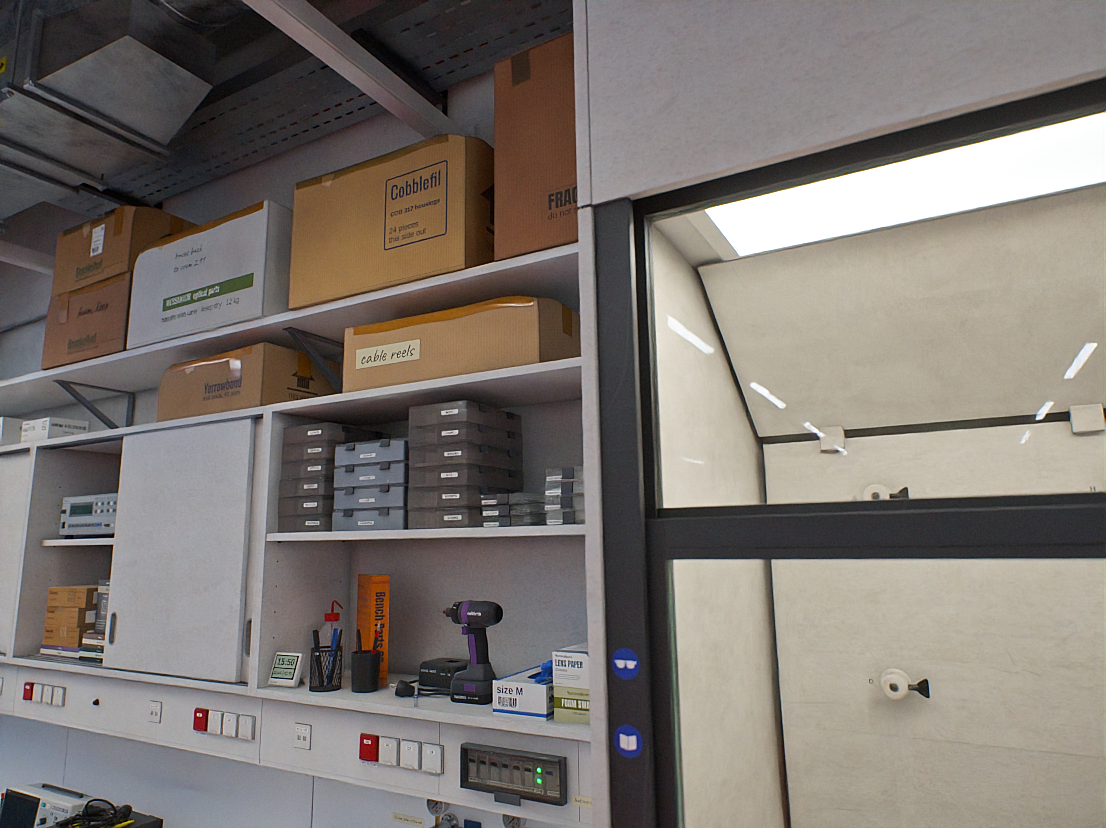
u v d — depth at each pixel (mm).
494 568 1849
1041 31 671
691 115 837
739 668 1202
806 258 1114
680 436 1054
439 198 1706
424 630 1928
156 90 1958
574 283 1686
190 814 2130
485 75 2151
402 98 1856
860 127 740
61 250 2577
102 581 2316
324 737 1688
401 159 1787
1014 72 677
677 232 1065
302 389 2066
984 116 735
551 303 1612
